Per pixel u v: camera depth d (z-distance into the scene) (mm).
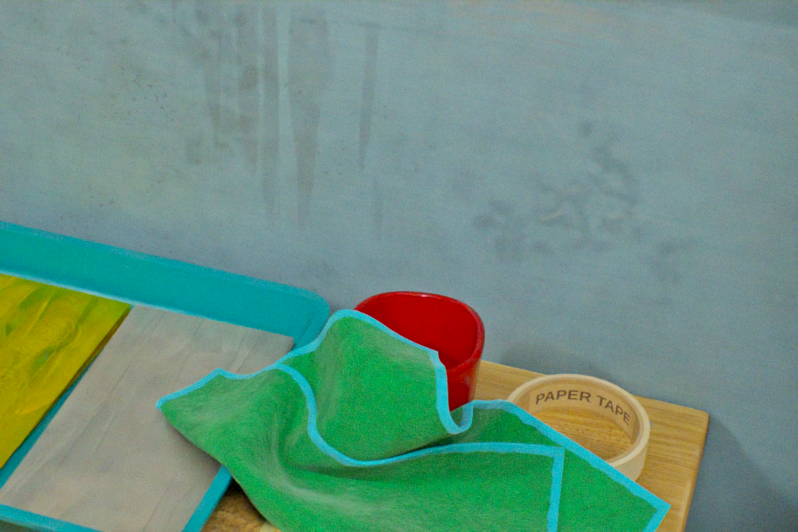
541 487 904
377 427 873
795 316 936
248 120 979
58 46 993
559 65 892
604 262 957
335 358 898
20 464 912
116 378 979
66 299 1041
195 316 1038
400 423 864
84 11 972
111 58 985
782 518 1024
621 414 965
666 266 945
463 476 910
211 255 1049
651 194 920
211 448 885
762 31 844
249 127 982
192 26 954
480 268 987
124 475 908
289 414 926
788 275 922
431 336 945
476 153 942
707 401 990
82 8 971
